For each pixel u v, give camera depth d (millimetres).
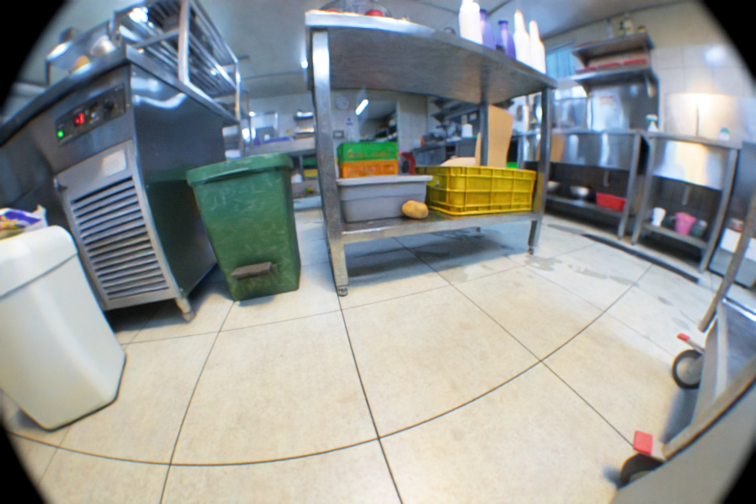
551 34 1367
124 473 140
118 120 265
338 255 647
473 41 468
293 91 3390
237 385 381
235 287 668
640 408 223
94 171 279
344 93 3795
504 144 1757
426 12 1447
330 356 476
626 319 456
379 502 205
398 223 699
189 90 505
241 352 473
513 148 2322
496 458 244
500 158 1822
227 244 601
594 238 1207
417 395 374
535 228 907
